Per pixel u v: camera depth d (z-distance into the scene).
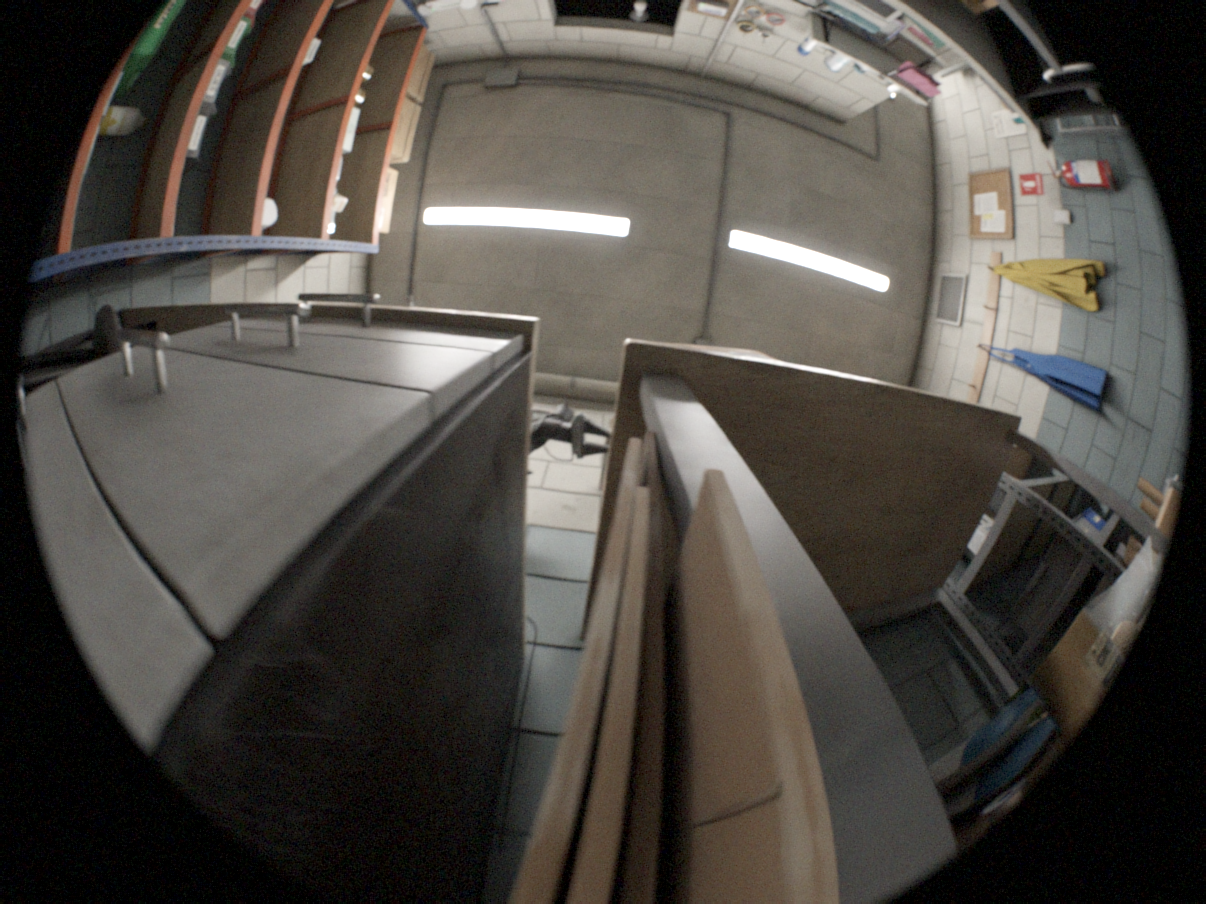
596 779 0.052
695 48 1.293
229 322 0.291
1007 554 0.620
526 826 0.230
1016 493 0.507
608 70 1.569
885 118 1.533
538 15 1.109
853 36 0.762
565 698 0.485
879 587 0.600
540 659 0.563
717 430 0.287
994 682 0.262
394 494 0.120
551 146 1.720
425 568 0.149
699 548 0.125
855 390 0.466
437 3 0.864
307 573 0.069
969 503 0.544
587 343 2.040
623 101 1.634
